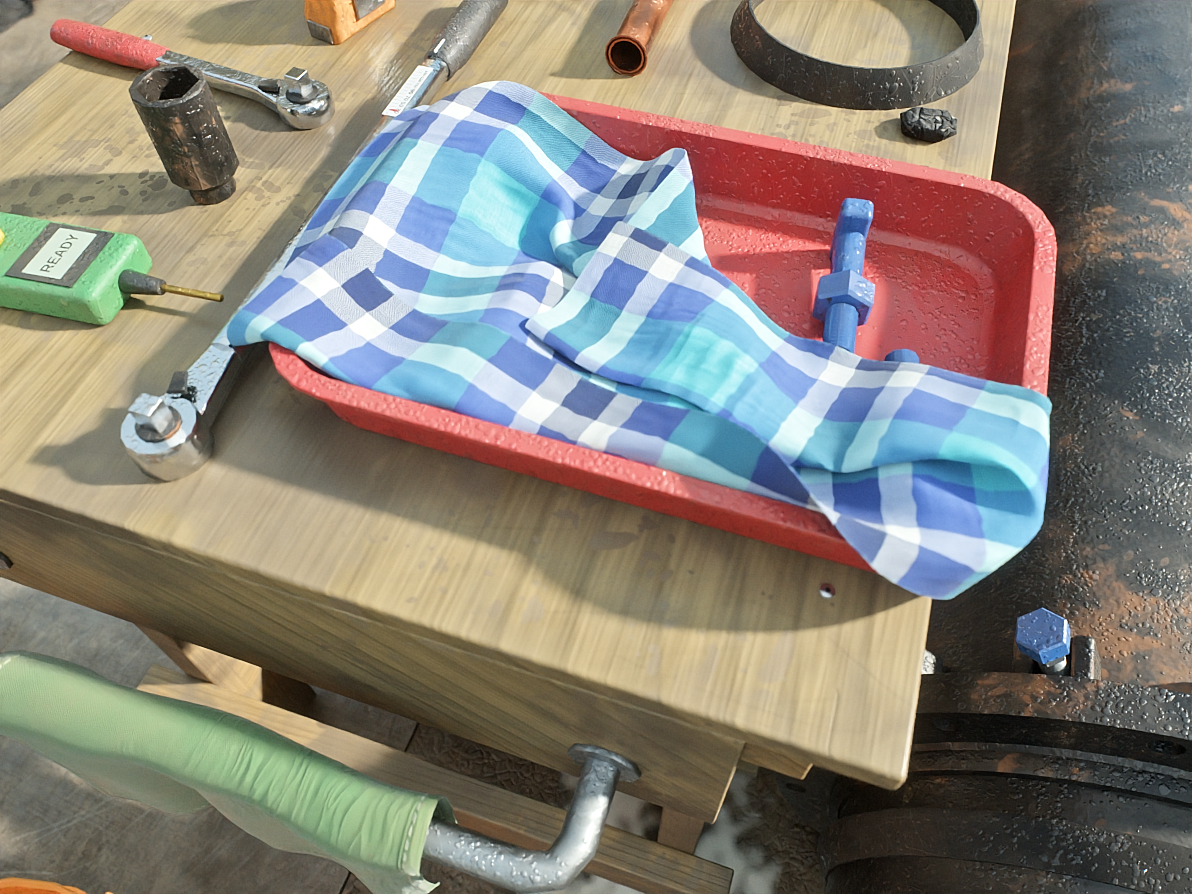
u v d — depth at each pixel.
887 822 0.697
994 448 0.420
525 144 0.584
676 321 0.493
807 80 0.677
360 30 0.745
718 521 0.454
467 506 0.478
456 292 0.525
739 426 0.421
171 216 0.614
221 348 0.515
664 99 0.686
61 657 1.277
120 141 0.662
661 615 0.441
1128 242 0.929
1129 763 0.615
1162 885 0.573
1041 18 1.286
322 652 0.535
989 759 0.663
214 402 0.499
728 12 0.756
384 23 0.751
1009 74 1.267
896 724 0.409
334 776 0.497
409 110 0.641
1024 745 0.650
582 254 0.542
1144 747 0.595
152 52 0.696
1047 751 0.641
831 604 0.444
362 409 0.456
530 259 0.560
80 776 0.644
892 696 0.417
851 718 0.411
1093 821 0.612
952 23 0.743
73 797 1.167
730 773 0.465
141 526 0.473
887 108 0.674
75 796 1.167
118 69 0.715
